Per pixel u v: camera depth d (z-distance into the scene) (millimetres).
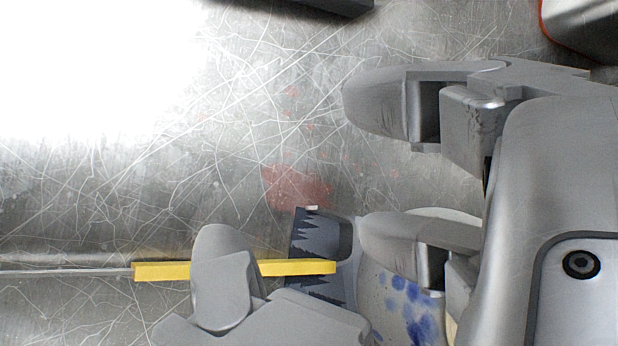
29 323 213
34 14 217
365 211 295
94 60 228
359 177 293
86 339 224
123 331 231
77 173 224
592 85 88
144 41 239
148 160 239
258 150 265
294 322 78
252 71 264
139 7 238
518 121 74
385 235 163
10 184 211
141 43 238
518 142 67
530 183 57
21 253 213
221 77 256
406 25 312
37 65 217
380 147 301
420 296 237
